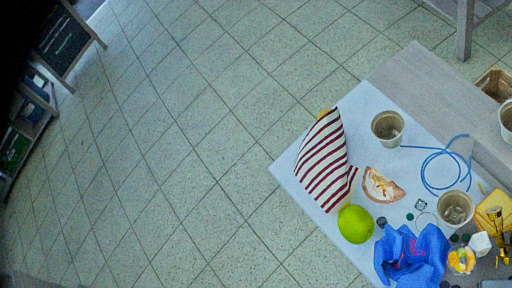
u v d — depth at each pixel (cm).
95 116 205.2
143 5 230.5
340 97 203.0
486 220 103.4
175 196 190.5
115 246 183.5
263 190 191.2
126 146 198.5
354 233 100.0
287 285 180.7
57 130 204.4
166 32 220.0
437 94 118.3
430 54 121.8
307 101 202.6
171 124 201.1
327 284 181.1
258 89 205.0
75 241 183.7
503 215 103.9
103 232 185.4
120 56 217.5
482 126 100.5
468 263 97.7
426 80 119.4
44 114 199.0
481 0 188.6
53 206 189.3
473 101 117.8
